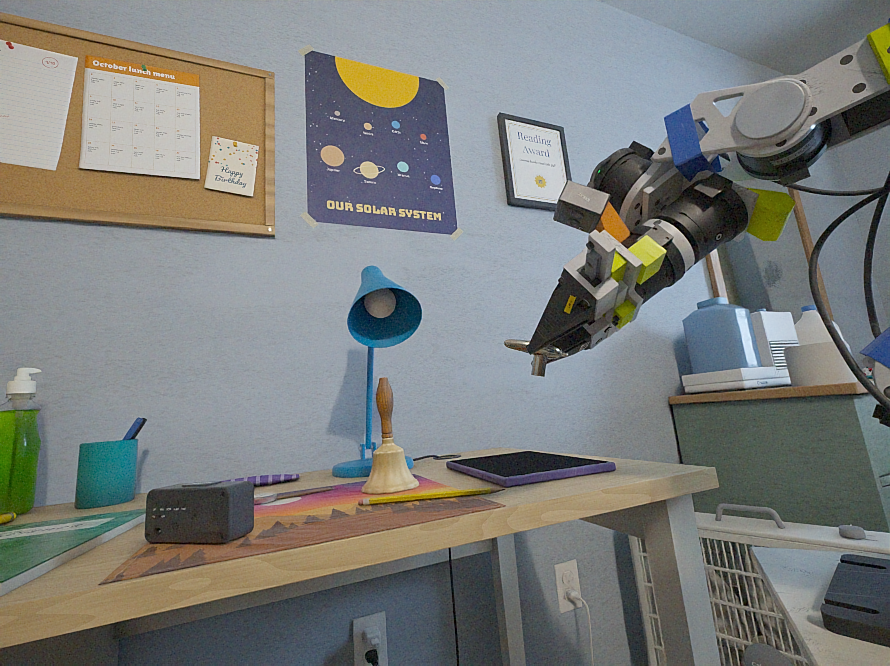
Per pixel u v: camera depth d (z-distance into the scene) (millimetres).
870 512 877
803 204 1929
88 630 591
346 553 353
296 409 913
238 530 376
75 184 837
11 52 843
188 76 967
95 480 647
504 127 1297
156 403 819
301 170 1036
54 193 820
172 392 833
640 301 340
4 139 807
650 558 552
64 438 755
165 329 851
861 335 1875
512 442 1096
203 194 925
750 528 889
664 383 1350
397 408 999
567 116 1447
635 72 1653
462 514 404
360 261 1043
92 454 654
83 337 797
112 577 306
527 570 1036
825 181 2058
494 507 421
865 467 885
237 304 913
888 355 258
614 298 330
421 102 1220
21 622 271
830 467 941
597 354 1270
